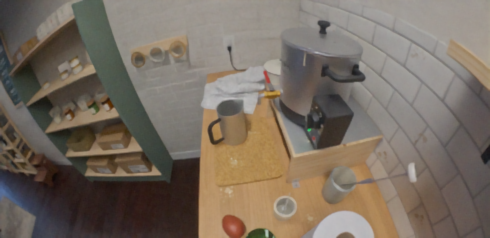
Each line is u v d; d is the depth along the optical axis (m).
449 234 0.126
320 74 0.359
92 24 0.626
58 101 1.056
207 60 1.088
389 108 0.403
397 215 0.344
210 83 1.037
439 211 0.186
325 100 0.372
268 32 0.995
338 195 0.415
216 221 0.469
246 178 0.559
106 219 1.219
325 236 0.223
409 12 0.239
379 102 0.449
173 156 1.711
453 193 0.154
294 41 0.368
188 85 1.195
